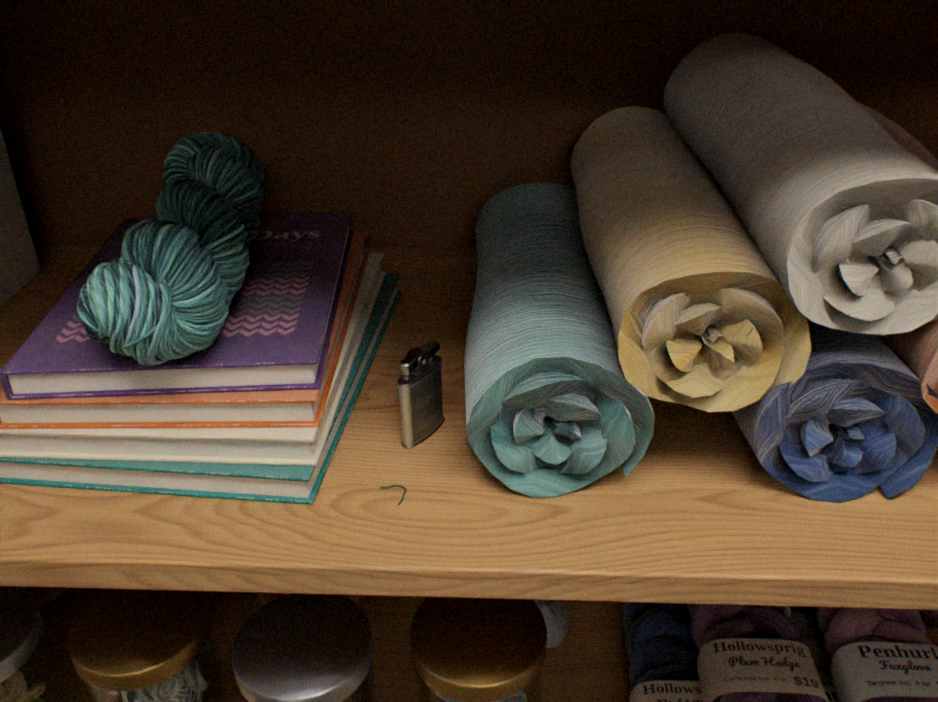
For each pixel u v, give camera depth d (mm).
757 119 487
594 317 490
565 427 461
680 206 473
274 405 479
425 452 520
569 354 446
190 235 467
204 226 511
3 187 697
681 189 493
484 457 479
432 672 601
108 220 785
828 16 668
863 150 413
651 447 519
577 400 456
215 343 493
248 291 549
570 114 716
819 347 451
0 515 479
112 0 692
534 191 650
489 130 726
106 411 483
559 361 447
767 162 449
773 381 444
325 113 726
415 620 641
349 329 578
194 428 484
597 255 503
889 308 418
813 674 666
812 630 763
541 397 453
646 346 436
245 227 570
